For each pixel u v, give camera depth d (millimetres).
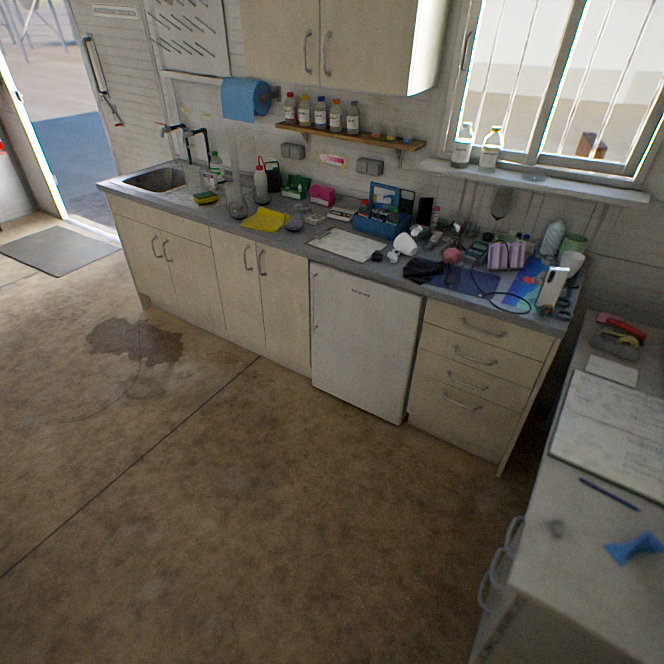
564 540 1049
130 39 2713
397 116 1994
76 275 3443
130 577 1680
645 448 1250
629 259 1795
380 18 1557
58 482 1998
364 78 1692
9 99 3650
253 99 2155
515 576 983
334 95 2106
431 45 1661
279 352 2471
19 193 4227
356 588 1652
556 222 1807
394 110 1988
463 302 1608
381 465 2078
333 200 2291
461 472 2055
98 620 1570
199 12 2260
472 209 2028
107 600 1619
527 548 1032
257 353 2713
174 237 2438
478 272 1756
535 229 1927
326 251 1890
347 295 1928
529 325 1515
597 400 1396
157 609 1595
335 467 2067
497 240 1754
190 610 1592
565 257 1675
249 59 1919
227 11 2187
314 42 1726
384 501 1932
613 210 1736
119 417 2300
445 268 1780
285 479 2013
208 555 1743
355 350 2089
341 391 2318
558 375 2238
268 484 1992
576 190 1659
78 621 1569
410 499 1941
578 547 1037
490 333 1655
